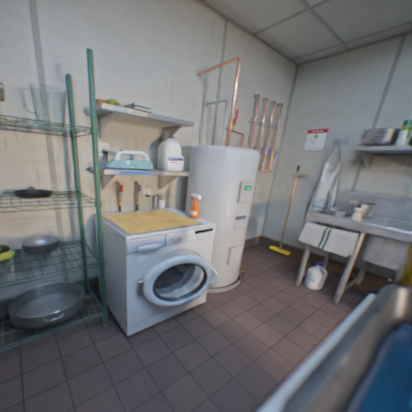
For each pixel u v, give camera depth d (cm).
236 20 173.5
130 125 153.2
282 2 151.5
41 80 117.7
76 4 116.8
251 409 98.5
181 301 137.4
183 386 106.6
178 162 154.7
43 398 97.2
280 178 274.0
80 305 135.6
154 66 150.5
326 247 167.8
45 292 147.5
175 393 103.1
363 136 186.3
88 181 148.1
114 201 163.5
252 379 112.5
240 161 154.4
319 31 180.1
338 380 29.2
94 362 115.8
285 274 226.9
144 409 95.6
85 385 103.9
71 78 123.1
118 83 140.5
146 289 123.0
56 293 150.9
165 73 156.5
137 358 119.9
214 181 158.1
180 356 122.9
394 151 175.0
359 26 170.6
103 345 126.6
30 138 122.7
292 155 258.3
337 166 221.0
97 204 112.6
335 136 222.1
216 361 121.3
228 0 153.0
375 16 158.7
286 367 120.6
